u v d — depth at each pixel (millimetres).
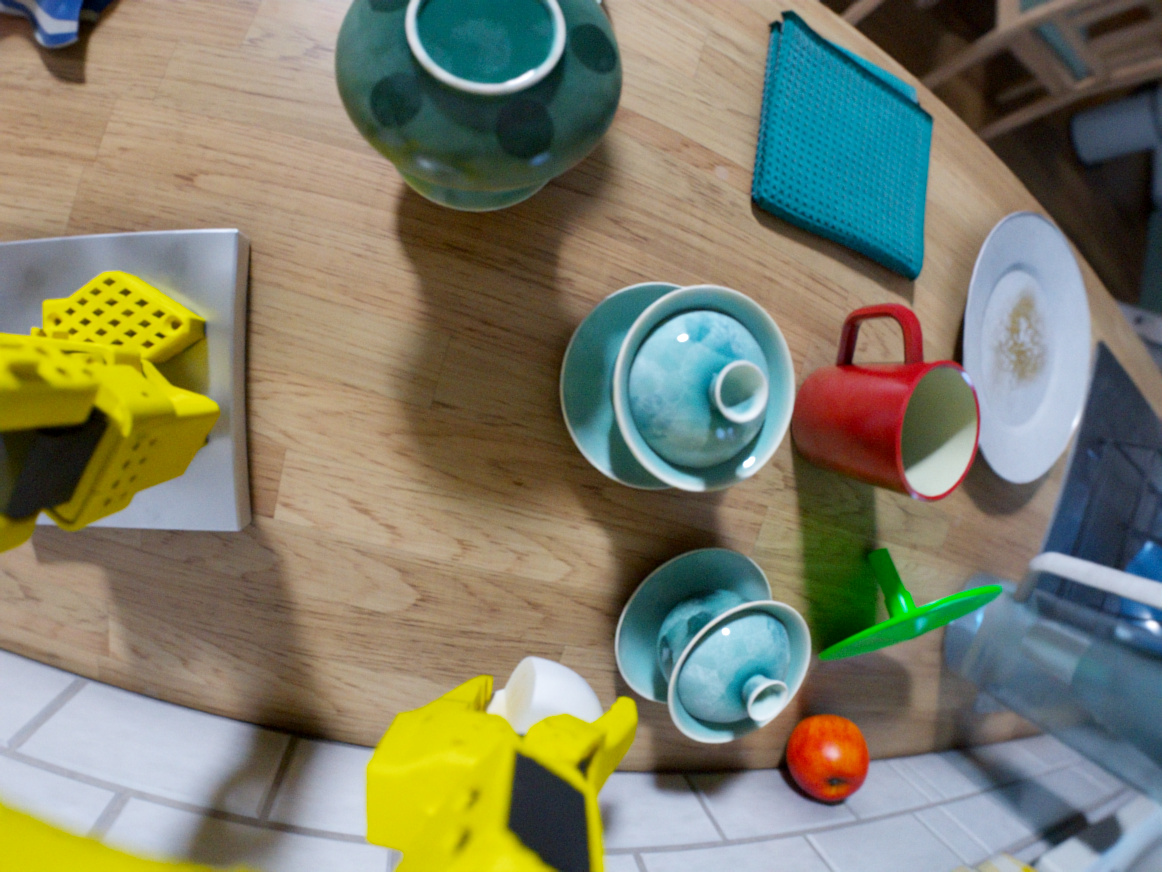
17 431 89
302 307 229
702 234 273
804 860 274
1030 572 325
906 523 366
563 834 90
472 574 281
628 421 207
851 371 271
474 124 148
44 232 179
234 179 204
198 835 175
